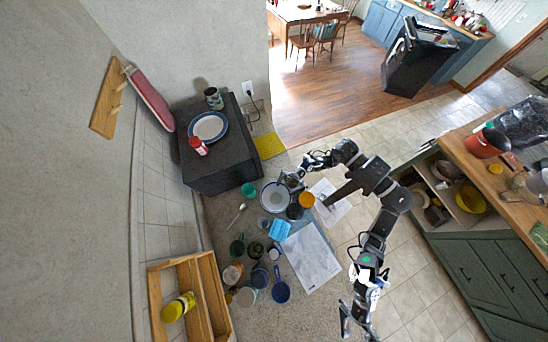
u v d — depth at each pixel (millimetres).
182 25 573
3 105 190
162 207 509
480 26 2001
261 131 1077
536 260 699
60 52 307
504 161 933
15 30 223
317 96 2538
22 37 233
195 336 374
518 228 738
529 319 764
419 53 1907
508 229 818
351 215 1665
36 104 237
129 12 474
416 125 2237
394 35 2947
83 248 244
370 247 518
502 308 907
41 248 189
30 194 197
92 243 262
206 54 706
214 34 647
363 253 498
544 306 689
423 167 1372
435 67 1969
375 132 2180
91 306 220
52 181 232
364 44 3391
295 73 2844
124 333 248
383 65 2840
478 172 900
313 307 630
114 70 469
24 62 230
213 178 675
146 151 528
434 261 1416
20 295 151
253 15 640
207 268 576
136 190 416
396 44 2261
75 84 329
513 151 965
